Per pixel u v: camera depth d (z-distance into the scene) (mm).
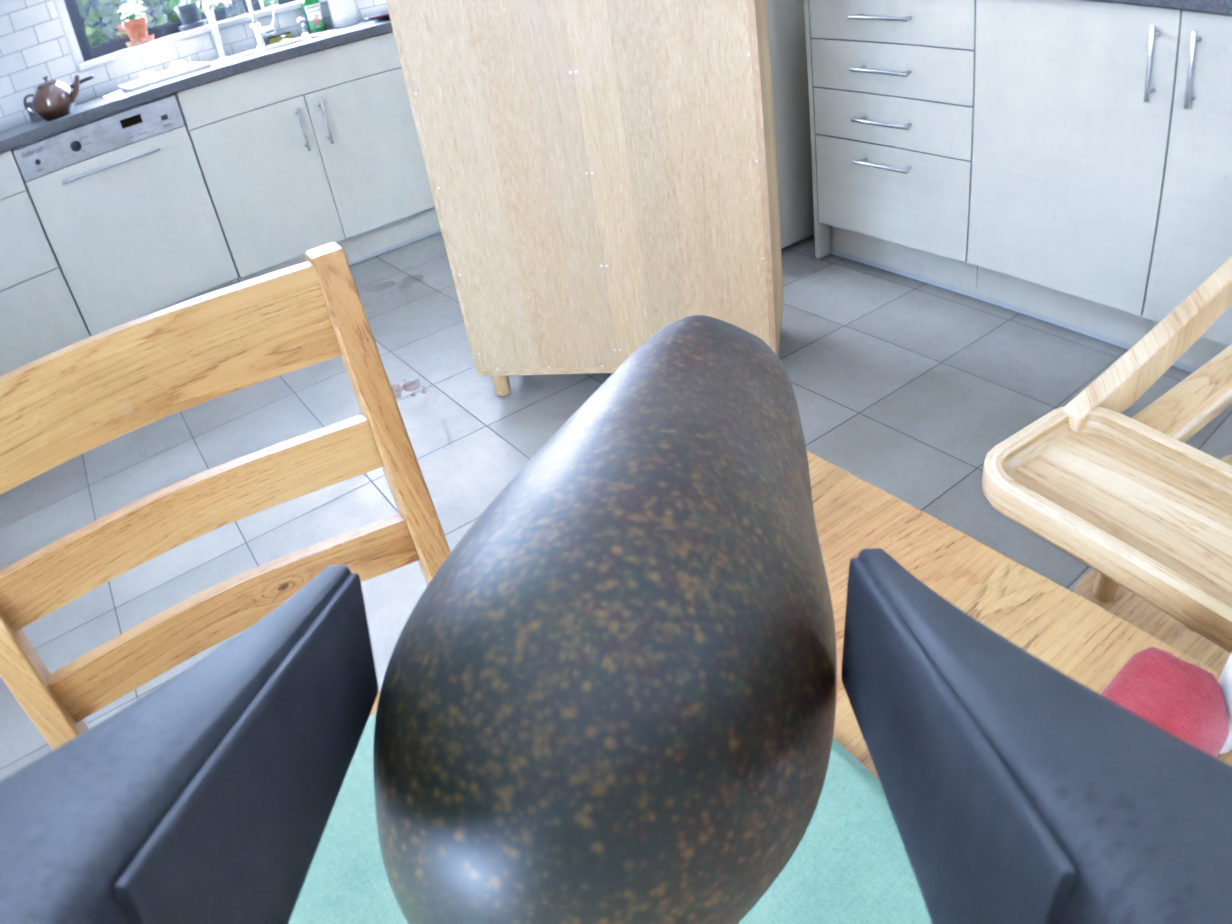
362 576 748
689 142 1745
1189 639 610
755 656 93
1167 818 50
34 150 2500
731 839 88
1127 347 2018
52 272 2689
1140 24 1571
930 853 73
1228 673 317
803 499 125
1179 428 569
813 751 97
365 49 3035
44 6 2743
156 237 2866
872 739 94
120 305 2880
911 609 86
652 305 1990
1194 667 317
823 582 115
